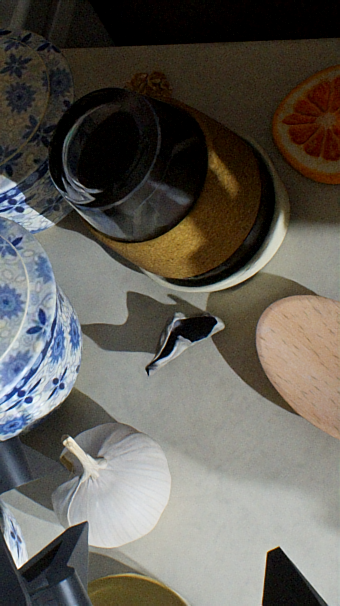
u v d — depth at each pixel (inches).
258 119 27.87
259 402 24.53
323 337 24.29
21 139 25.93
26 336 23.70
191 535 23.78
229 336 25.52
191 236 23.73
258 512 23.45
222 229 24.09
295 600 4.53
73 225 28.56
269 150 27.34
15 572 18.09
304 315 24.57
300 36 45.00
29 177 26.12
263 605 4.64
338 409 23.45
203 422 24.82
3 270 24.38
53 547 21.75
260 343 24.58
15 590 18.10
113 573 24.05
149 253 24.02
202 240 23.97
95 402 26.06
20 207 26.88
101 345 26.68
